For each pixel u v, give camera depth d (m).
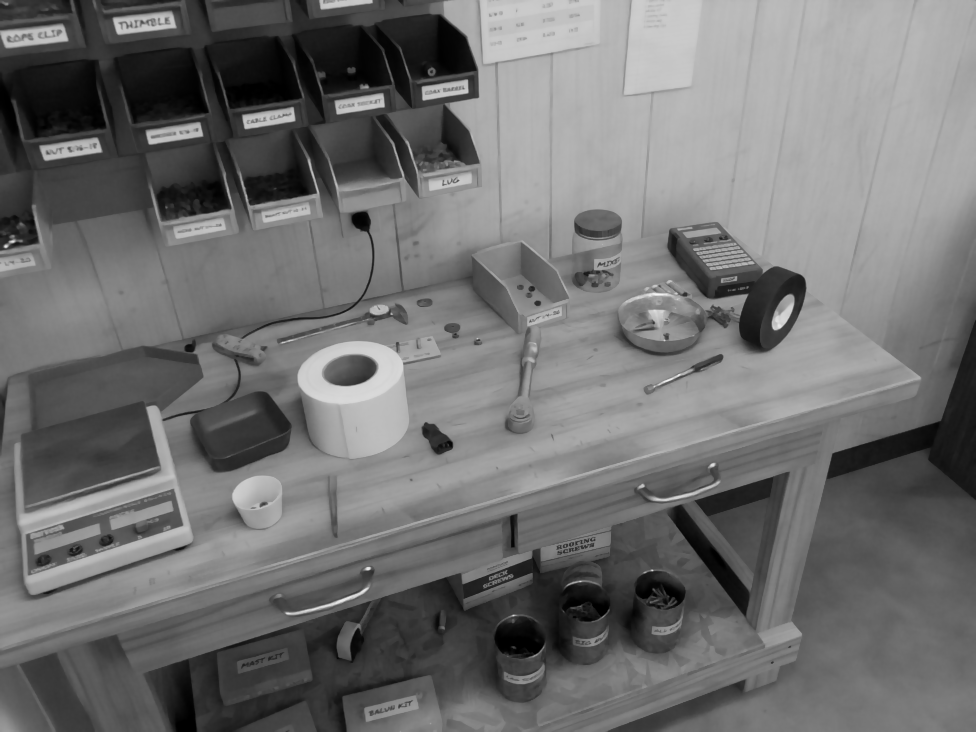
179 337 1.609
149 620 1.149
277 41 1.361
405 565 1.320
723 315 1.587
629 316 1.589
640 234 1.849
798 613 2.182
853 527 2.398
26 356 1.531
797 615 2.178
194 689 1.819
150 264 1.517
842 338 1.535
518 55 1.538
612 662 1.831
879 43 1.794
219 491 1.290
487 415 1.404
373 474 1.306
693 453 1.346
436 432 1.348
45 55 1.286
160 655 1.246
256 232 1.552
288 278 1.620
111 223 1.458
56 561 1.141
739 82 1.729
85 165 1.377
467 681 1.808
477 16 1.482
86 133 1.181
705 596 1.956
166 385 1.492
